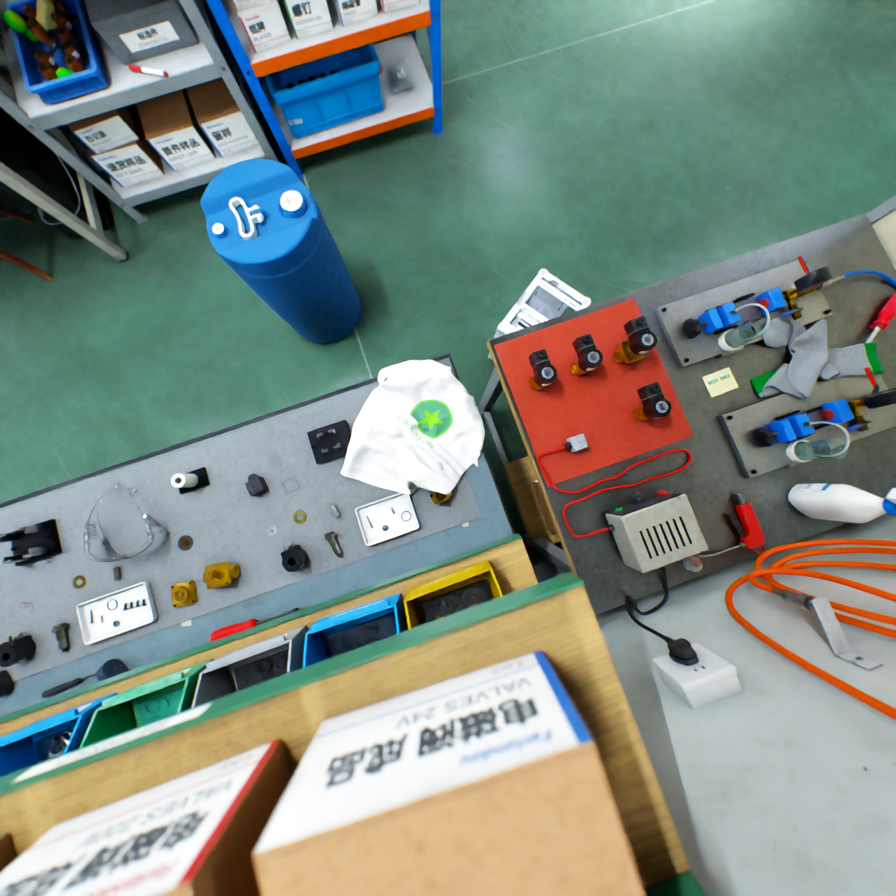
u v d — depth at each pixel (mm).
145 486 882
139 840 240
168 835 235
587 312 930
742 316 911
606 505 874
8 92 1416
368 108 1706
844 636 550
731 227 1815
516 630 311
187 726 300
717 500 874
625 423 894
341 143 1765
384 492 878
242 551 863
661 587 851
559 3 1969
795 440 866
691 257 1797
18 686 833
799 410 874
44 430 1713
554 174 1853
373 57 1535
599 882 192
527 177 1851
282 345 1755
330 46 1391
